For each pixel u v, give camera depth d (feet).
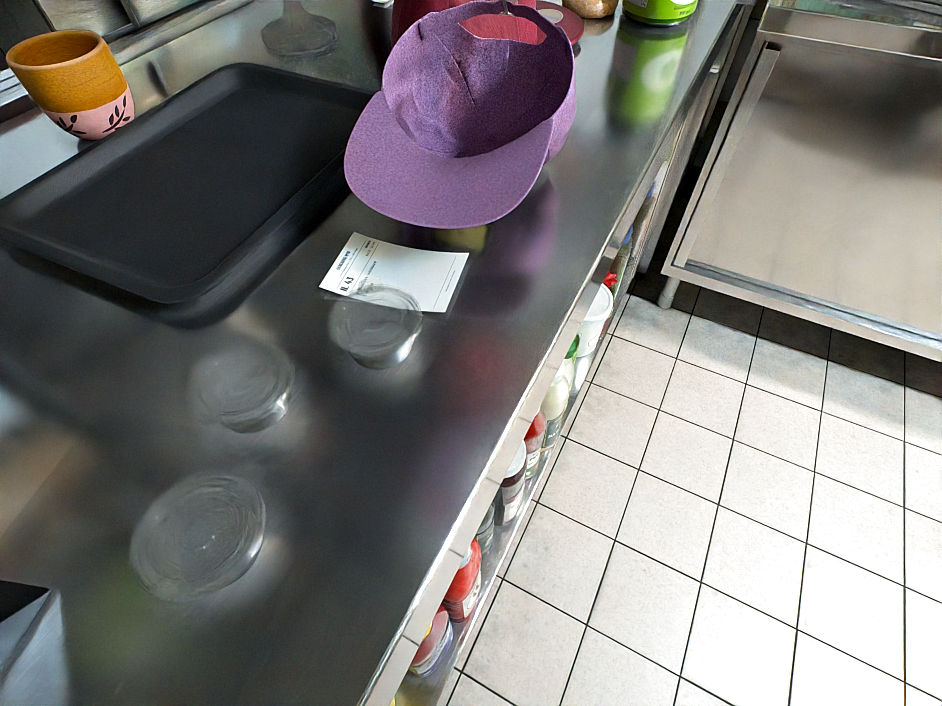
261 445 1.110
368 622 0.898
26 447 1.113
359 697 0.832
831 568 3.779
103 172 1.720
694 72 2.148
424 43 1.626
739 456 4.327
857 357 4.947
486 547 2.926
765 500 4.093
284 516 1.014
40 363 1.251
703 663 3.421
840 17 2.973
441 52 1.704
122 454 1.100
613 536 3.929
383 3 2.645
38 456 1.100
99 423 1.147
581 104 1.997
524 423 1.302
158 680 0.850
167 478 1.066
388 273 1.428
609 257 1.665
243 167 1.741
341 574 0.947
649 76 2.132
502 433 1.123
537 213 1.589
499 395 1.182
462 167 1.366
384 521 1.006
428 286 1.386
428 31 1.585
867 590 3.688
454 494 1.038
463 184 1.343
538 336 1.288
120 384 1.211
